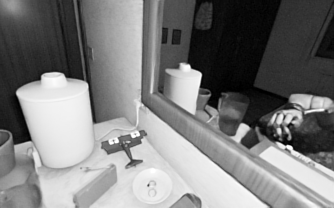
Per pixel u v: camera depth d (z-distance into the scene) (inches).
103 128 26.20
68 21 67.21
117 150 21.14
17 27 58.43
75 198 13.88
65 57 71.23
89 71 46.56
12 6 55.76
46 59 67.26
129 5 22.46
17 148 20.76
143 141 24.36
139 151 22.43
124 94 30.18
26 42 61.45
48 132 16.14
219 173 15.59
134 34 22.96
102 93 41.44
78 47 72.99
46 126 15.84
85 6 38.14
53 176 17.77
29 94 15.08
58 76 16.51
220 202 16.25
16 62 61.81
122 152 21.95
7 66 60.66
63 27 67.36
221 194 15.93
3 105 64.18
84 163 19.72
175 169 21.56
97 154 21.20
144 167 20.08
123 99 31.06
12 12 56.29
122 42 26.49
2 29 56.32
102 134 24.86
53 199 15.62
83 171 18.71
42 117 15.38
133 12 22.00
